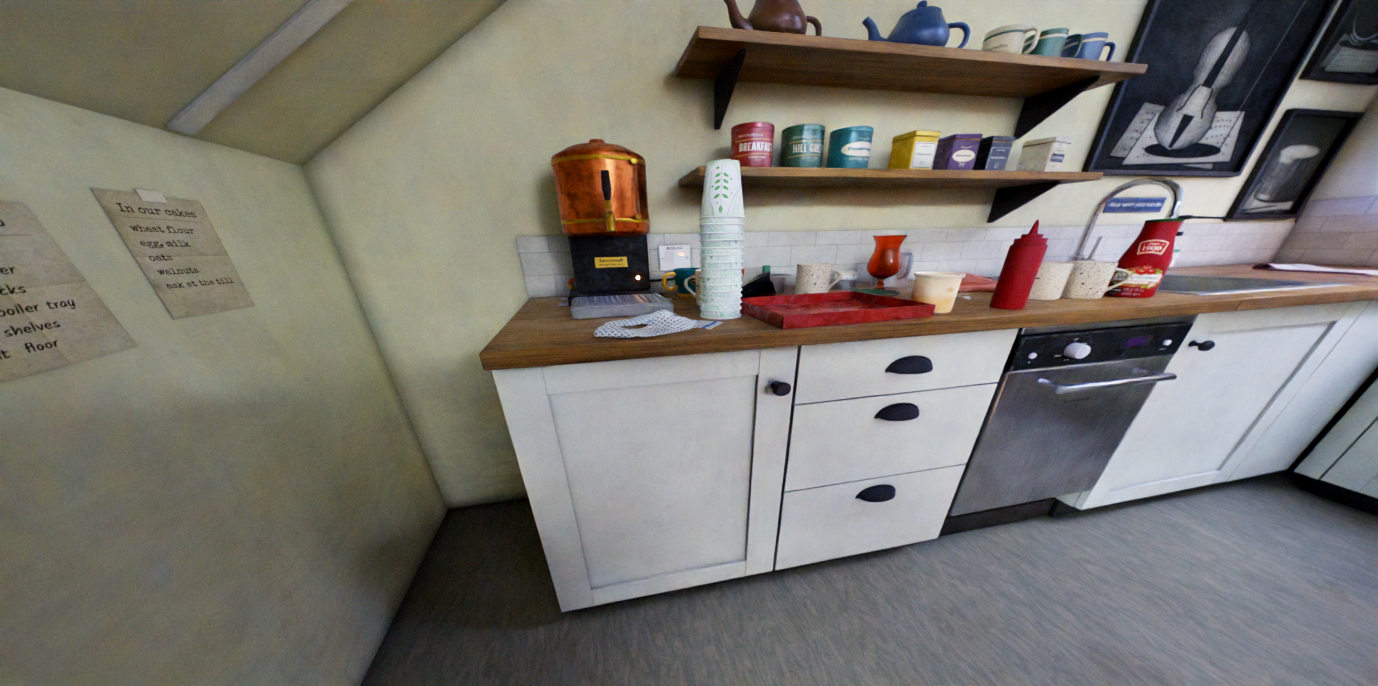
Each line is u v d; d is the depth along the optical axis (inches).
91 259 18.52
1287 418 46.57
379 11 25.02
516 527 49.20
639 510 31.49
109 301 18.98
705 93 37.82
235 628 22.70
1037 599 38.14
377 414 39.73
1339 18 47.70
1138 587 39.19
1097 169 50.35
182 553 20.55
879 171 36.56
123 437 18.76
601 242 36.63
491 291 41.73
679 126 38.60
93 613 16.85
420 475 46.67
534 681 31.94
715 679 31.81
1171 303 31.87
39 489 15.80
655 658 33.50
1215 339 37.38
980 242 51.37
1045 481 41.31
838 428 31.67
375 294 39.54
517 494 54.23
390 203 36.44
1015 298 30.10
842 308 31.56
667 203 41.53
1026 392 34.33
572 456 27.80
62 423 16.74
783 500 34.17
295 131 29.65
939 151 41.33
